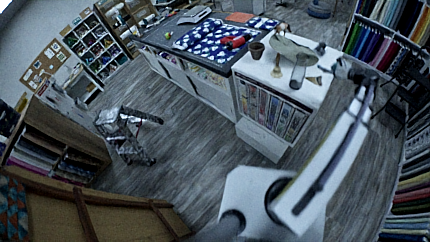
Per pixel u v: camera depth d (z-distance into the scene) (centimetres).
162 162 181.7
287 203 28.0
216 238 15.9
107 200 74.4
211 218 134.7
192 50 128.1
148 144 201.9
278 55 72.5
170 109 224.5
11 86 169.2
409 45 95.3
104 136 152.9
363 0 106.3
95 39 283.4
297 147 147.5
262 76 87.0
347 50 177.5
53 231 32.5
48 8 165.6
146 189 167.8
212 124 191.1
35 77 211.4
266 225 38.3
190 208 144.8
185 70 164.8
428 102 69.8
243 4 286.0
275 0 355.6
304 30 247.7
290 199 28.2
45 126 112.5
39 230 27.2
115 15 286.4
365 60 162.0
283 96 82.3
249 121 140.9
